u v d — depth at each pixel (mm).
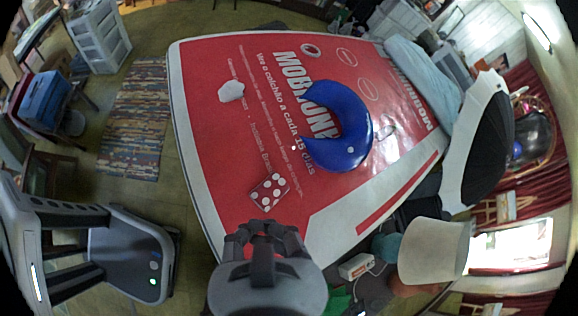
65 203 268
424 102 921
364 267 471
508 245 1573
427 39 2109
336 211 462
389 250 485
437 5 1412
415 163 651
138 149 904
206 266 839
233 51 540
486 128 592
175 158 990
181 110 412
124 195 781
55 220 166
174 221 867
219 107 461
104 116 844
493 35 1007
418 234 378
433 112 919
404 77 918
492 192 1708
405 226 1281
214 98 464
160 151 961
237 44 550
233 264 106
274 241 188
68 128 554
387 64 885
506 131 521
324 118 564
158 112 1027
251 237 199
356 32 2062
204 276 810
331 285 477
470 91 627
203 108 440
